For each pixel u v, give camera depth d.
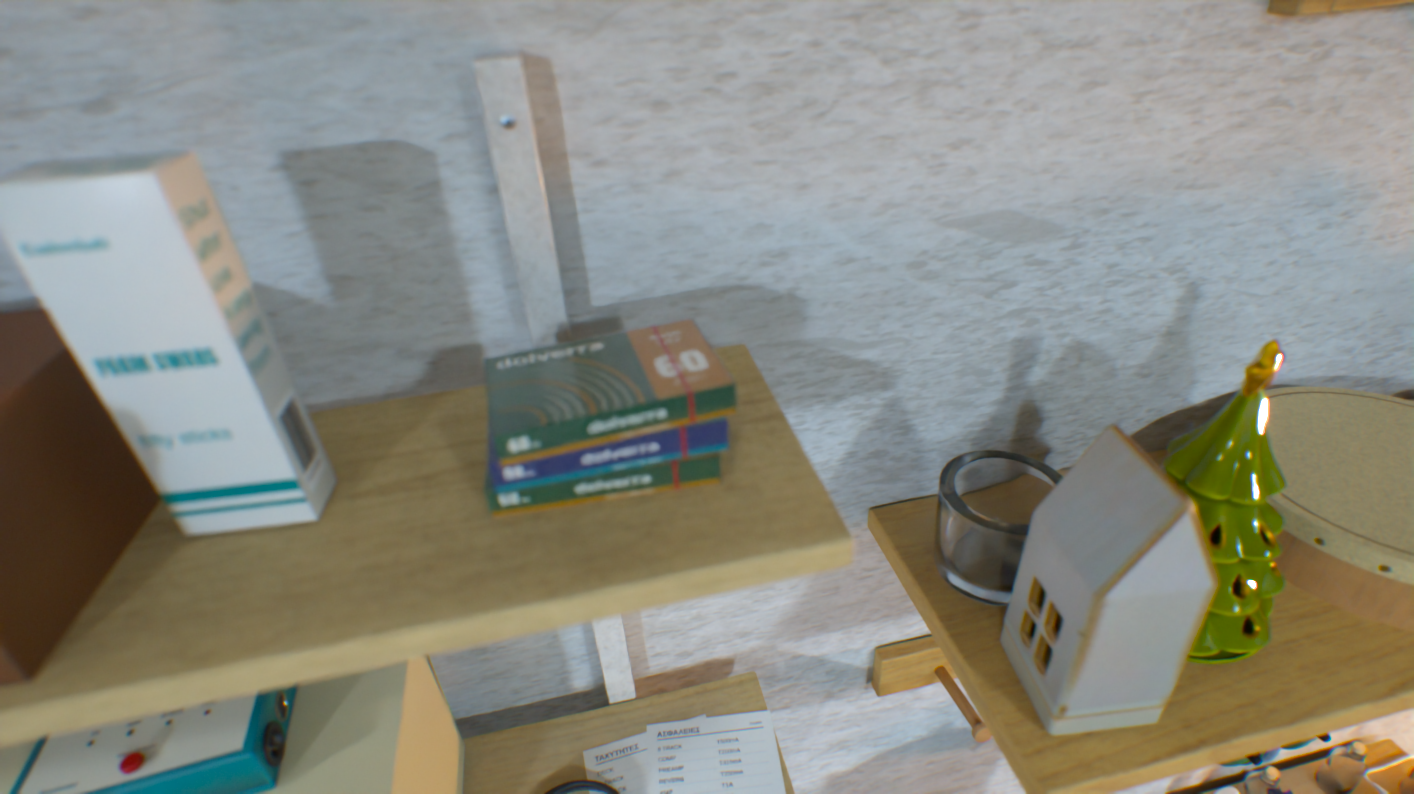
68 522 0.302
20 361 0.300
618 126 0.410
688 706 0.619
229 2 0.343
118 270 0.267
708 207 0.446
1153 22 0.447
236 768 0.399
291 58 0.360
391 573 0.311
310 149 0.383
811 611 0.670
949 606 0.520
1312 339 0.626
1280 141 0.512
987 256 0.509
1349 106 0.510
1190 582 0.368
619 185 0.428
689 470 0.341
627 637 0.634
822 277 0.489
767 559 0.307
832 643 0.702
